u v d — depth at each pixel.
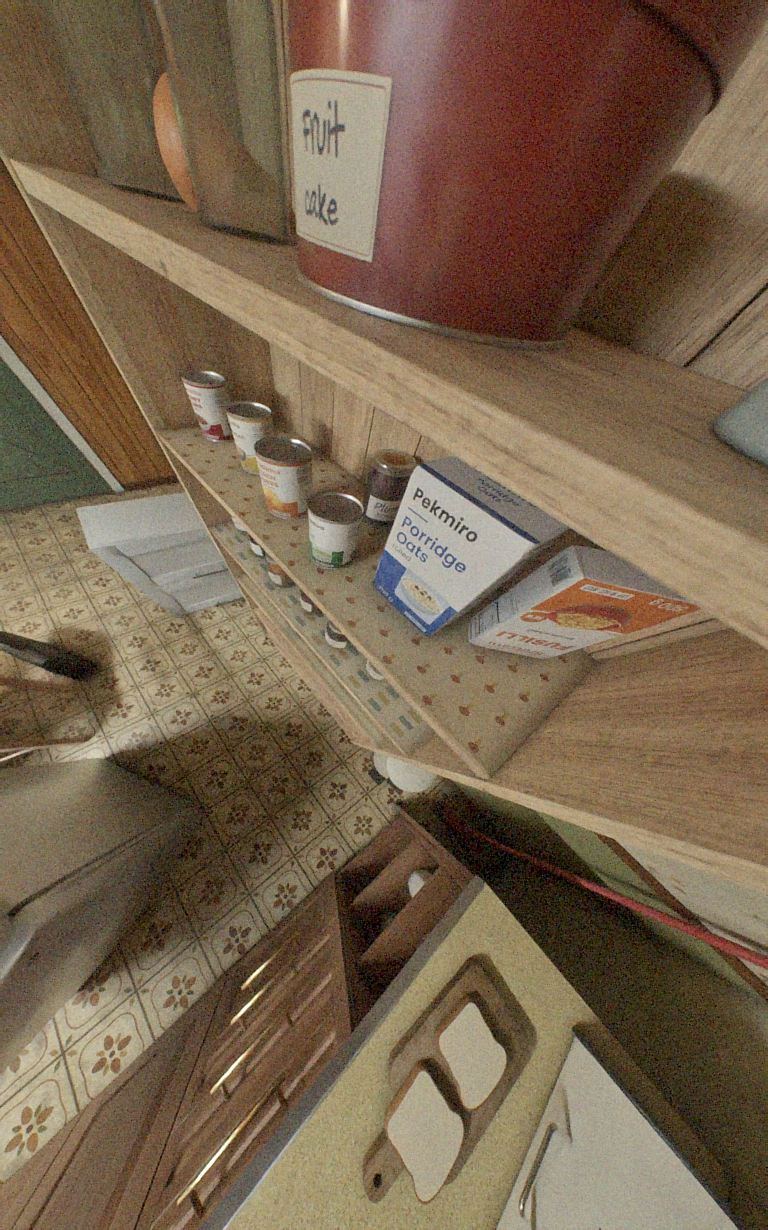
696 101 0.097
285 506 0.443
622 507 0.081
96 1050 0.905
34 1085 0.856
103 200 0.221
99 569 1.902
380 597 0.406
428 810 1.418
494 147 0.094
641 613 0.245
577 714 0.304
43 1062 0.879
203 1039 0.753
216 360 0.520
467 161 0.097
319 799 1.373
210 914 1.107
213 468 0.516
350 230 0.120
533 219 0.108
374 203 0.111
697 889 0.543
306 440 0.628
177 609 1.730
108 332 0.423
